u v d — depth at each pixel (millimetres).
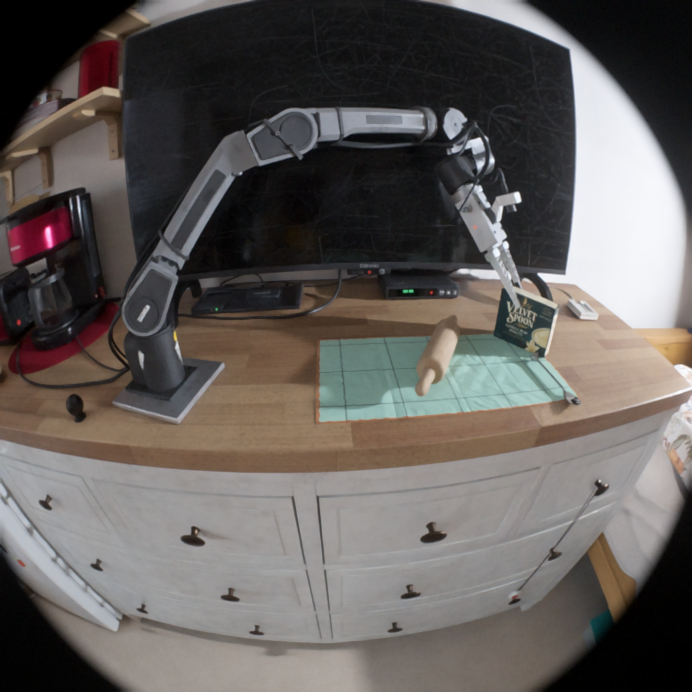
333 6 430
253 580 566
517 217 644
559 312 683
